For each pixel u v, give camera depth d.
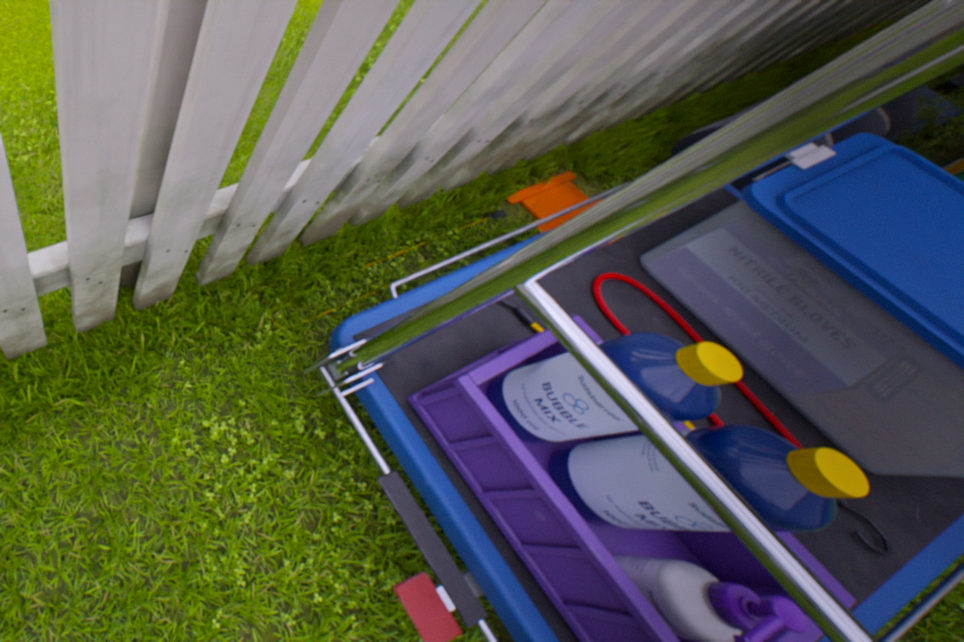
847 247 0.577
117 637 0.642
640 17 0.662
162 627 0.645
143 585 0.682
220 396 0.820
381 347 0.554
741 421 0.651
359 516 0.736
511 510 0.551
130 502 0.729
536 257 0.363
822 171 0.652
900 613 0.693
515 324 0.716
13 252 0.511
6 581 0.658
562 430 0.557
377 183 0.796
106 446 0.766
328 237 0.962
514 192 1.087
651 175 0.291
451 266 0.965
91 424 0.794
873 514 0.596
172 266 0.738
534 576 0.542
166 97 0.492
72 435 0.785
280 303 0.913
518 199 1.066
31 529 0.714
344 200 0.801
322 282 0.899
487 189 1.074
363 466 0.756
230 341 0.878
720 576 0.537
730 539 0.518
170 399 0.820
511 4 0.493
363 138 0.624
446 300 0.453
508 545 0.566
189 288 0.924
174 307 0.861
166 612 0.667
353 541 0.716
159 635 0.654
